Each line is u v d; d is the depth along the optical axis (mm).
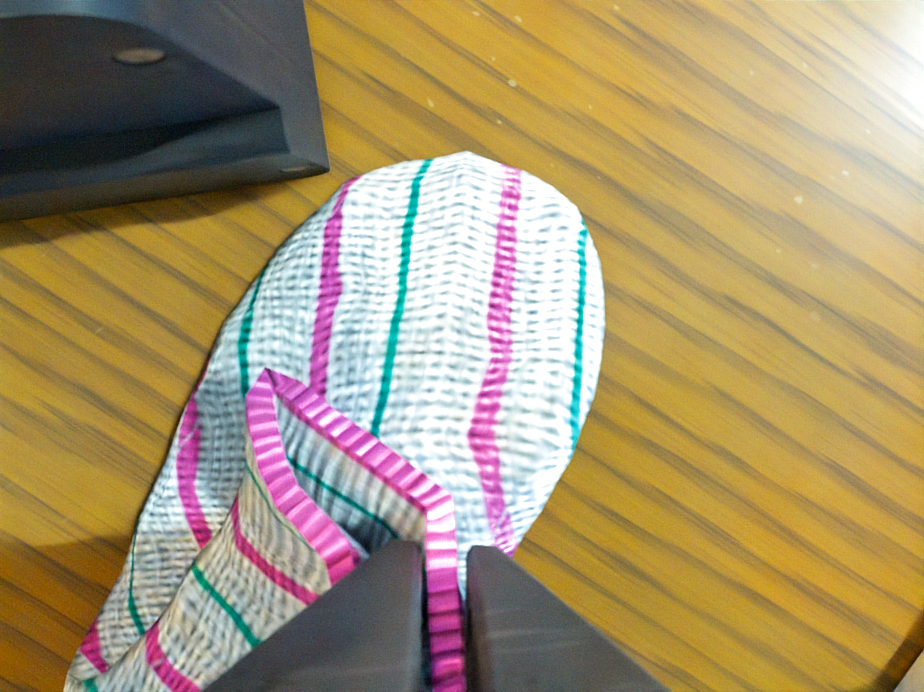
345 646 73
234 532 125
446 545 97
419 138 134
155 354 142
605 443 140
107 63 70
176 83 81
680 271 135
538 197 125
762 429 138
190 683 127
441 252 123
